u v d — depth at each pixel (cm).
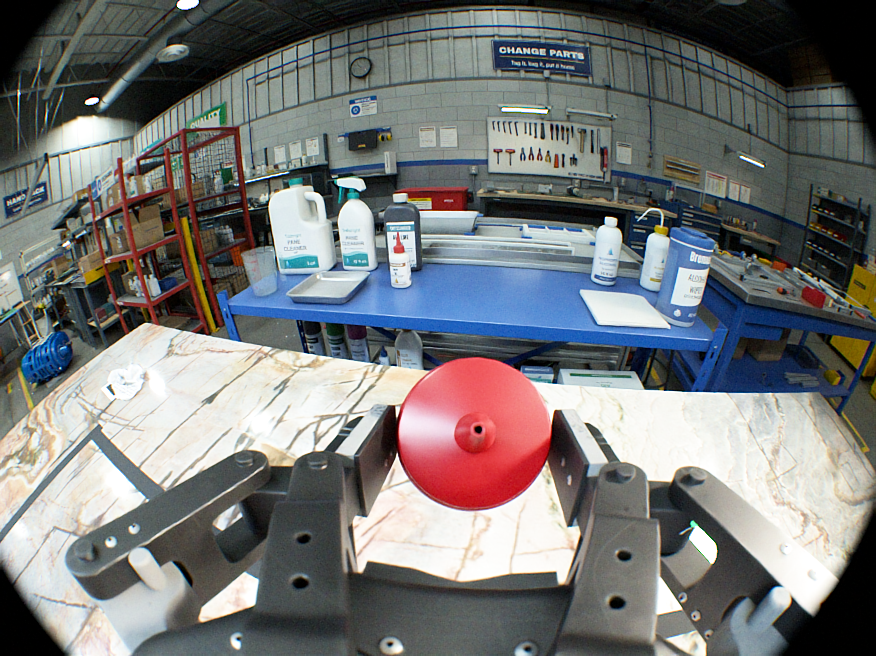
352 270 91.2
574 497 6.7
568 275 82.1
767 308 86.5
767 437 26.2
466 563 23.3
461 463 8.5
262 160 433.6
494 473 8.3
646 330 53.7
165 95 503.2
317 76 356.9
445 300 69.7
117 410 39.2
